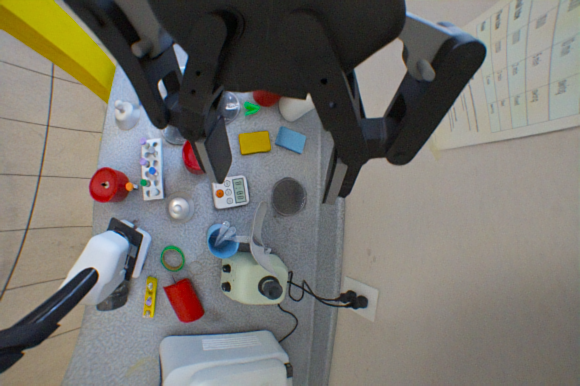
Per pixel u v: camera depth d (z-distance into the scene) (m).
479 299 0.248
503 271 0.227
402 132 0.079
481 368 0.240
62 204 0.953
